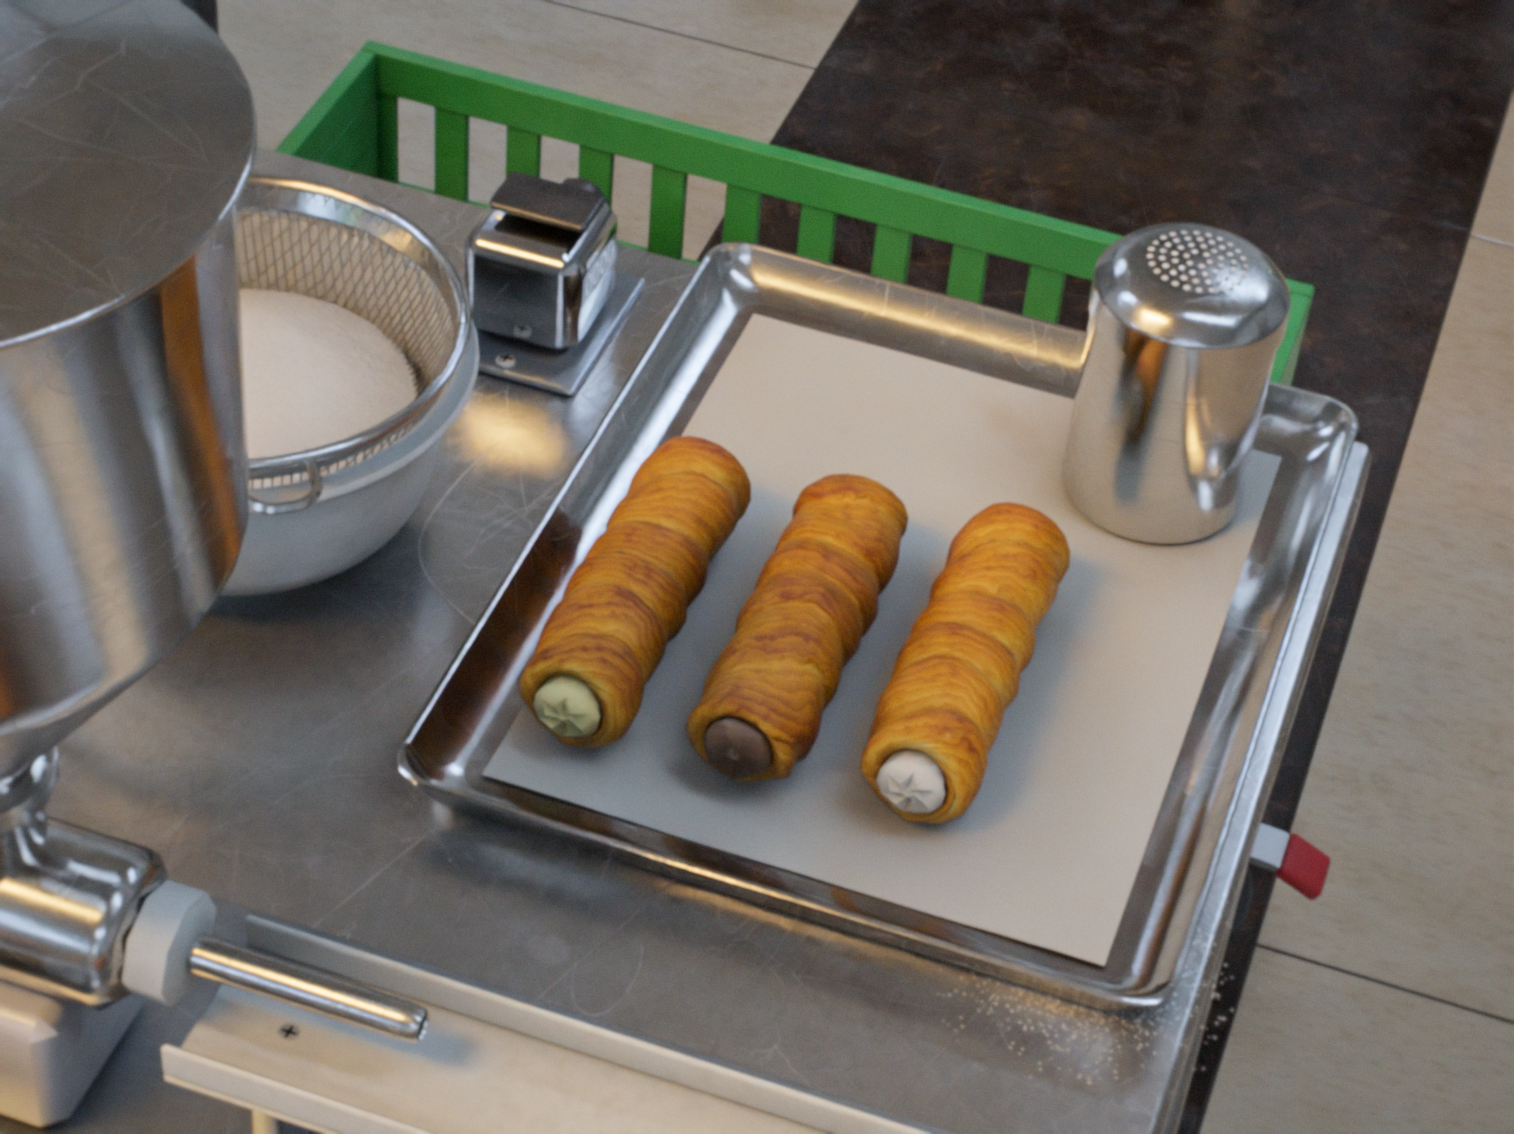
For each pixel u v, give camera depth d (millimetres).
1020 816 1033
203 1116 911
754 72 2893
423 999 889
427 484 1094
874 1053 961
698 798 1028
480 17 2927
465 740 1038
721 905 1001
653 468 1091
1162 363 1081
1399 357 2646
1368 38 3021
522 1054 879
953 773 1001
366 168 1934
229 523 767
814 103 2863
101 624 731
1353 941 2149
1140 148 2851
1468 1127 2036
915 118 2858
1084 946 993
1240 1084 2048
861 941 994
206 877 992
